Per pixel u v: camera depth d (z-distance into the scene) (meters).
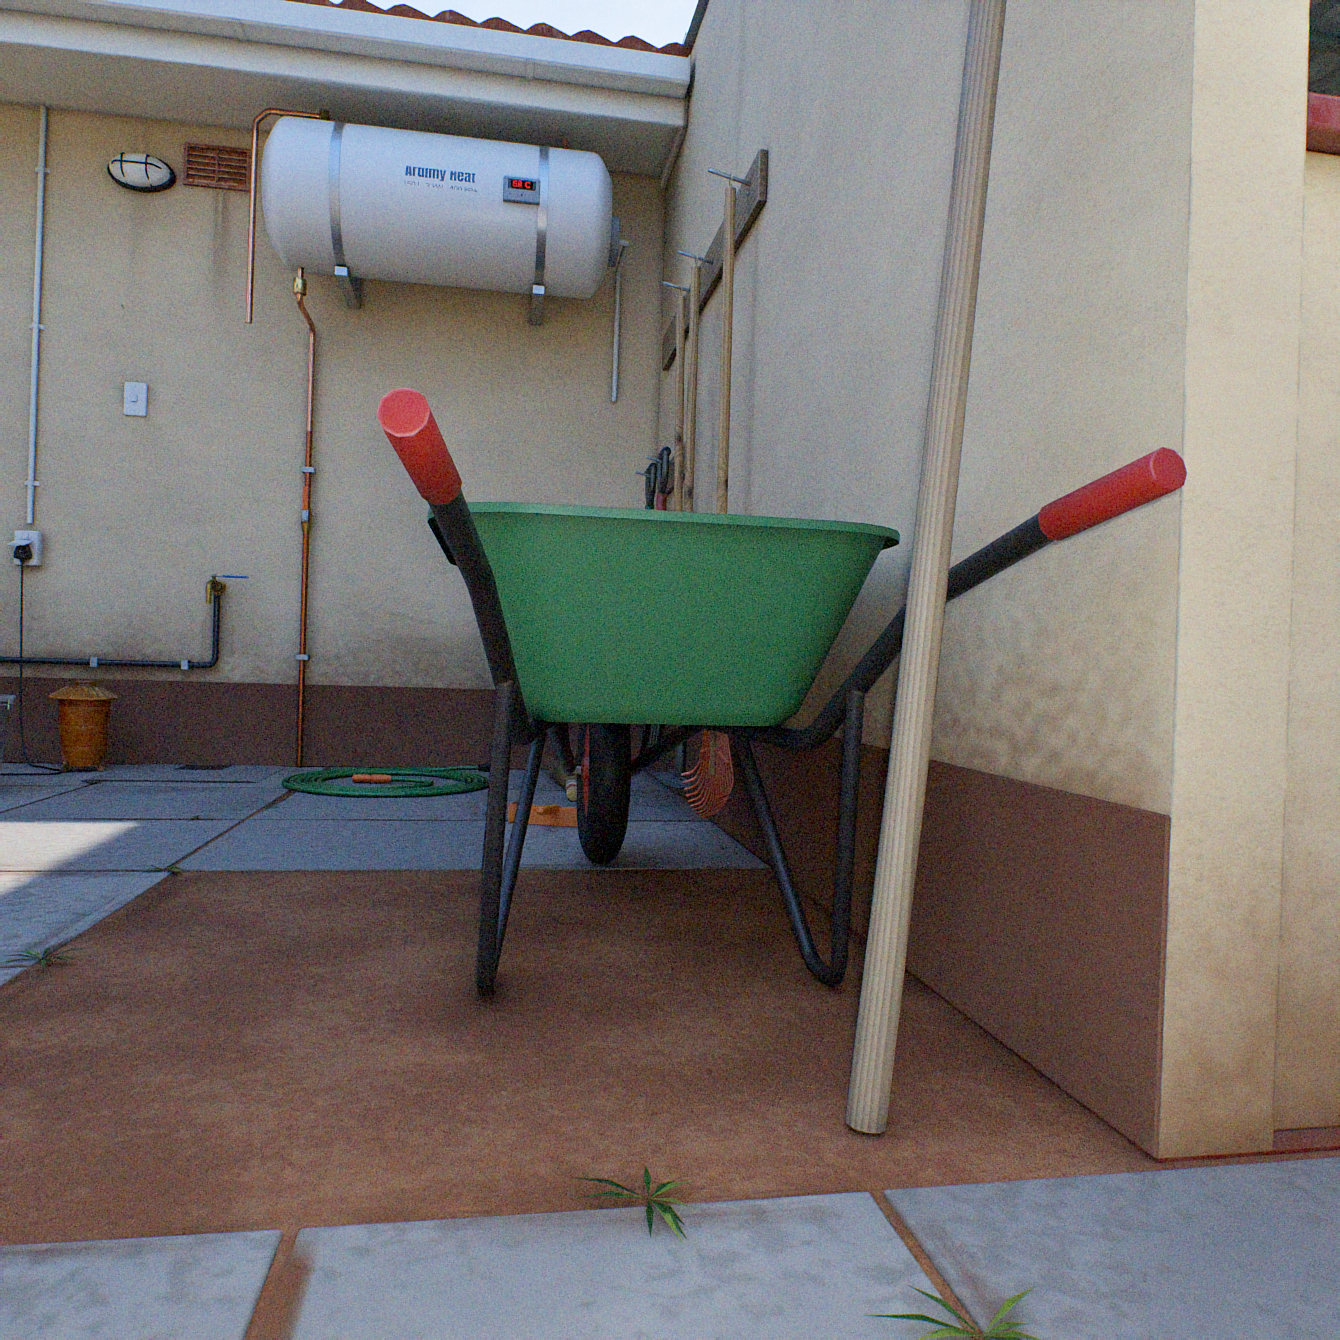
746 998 1.230
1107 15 0.962
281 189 3.045
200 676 3.482
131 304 3.429
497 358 3.652
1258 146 0.848
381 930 1.481
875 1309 0.632
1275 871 0.858
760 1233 0.714
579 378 3.706
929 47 1.379
